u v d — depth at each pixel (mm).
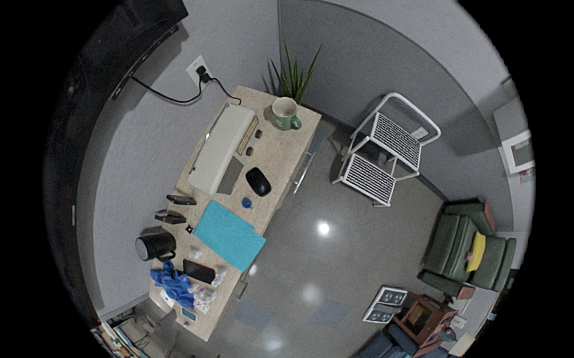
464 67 157
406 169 1116
